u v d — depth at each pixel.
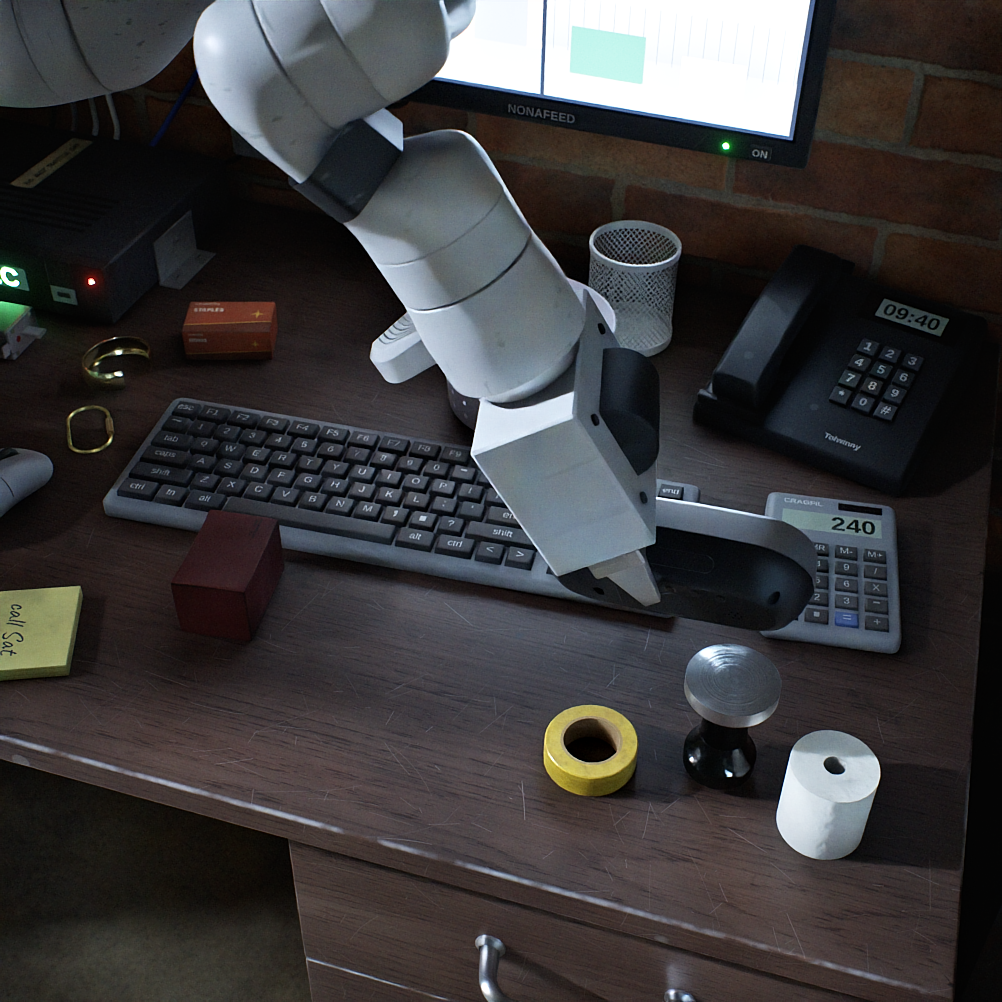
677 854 0.817
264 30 0.537
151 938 1.558
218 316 1.189
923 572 1.027
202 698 0.890
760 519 0.717
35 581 0.965
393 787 0.844
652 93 1.140
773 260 1.302
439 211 0.583
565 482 0.643
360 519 1.006
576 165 1.297
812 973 0.774
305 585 0.978
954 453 1.145
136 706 0.882
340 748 0.865
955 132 1.179
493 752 0.870
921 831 0.841
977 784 1.648
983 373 1.242
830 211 1.255
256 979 1.526
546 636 0.952
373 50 0.539
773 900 0.796
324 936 0.939
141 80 0.859
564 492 0.647
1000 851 1.575
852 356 1.163
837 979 0.771
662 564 0.715
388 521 1.009
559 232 1.347
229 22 0.541
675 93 1.134
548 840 0.820
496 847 0.814
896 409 1.120
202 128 1.386
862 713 0.913
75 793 1.707
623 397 0.660
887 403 1.129
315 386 1.167
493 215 0.598
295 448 1.062
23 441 1.086
